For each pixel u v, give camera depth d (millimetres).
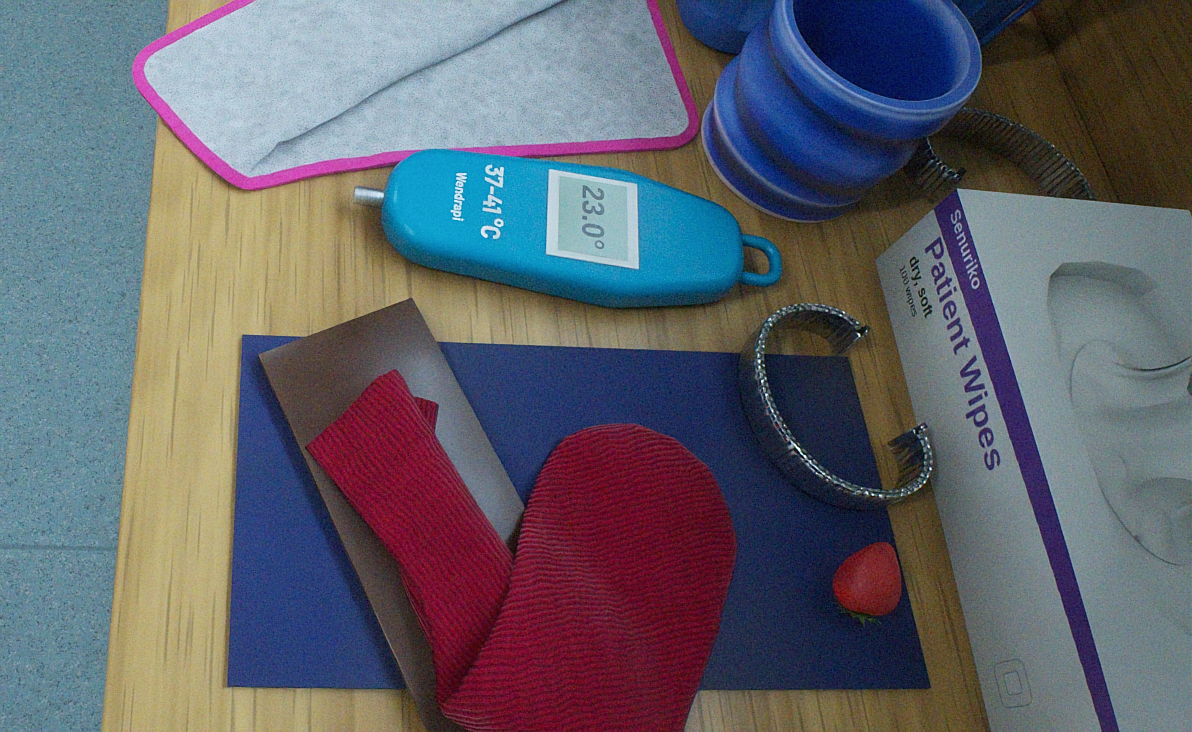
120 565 360
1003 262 381
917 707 358
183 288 415
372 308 417
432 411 384
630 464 385
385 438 365
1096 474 354
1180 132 444
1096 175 486
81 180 1500
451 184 423
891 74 445
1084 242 390
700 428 401
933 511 395
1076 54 507
